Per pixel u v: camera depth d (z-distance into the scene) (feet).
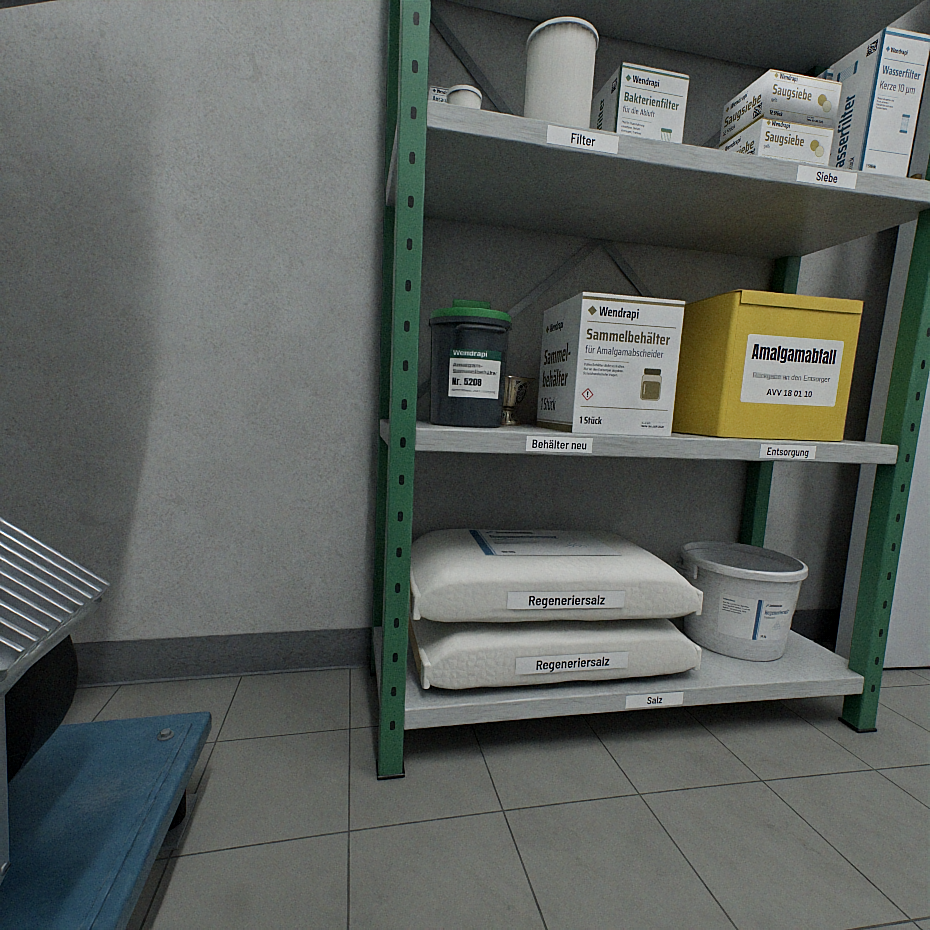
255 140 2.881
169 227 2.848
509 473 3.447
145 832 1.633
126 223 2.804
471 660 2.460
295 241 2.987
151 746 2.013
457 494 3.390
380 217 3.068
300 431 3.128
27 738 1.496
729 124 2.666
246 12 2.800
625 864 2.032
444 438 2.264
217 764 2.457
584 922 1.802
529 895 1.884
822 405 2.821
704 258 3.542
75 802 1.741
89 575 1.284
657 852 2.095
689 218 2.915
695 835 2.189
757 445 2.608
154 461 2.982
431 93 2.591
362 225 3.052
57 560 1.265
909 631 3.716
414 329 2.166
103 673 3.064
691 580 3.224
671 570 2.681
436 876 1.937
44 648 1.089
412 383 2.194
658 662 2.687
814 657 3.147
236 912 1.782
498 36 3.080
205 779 2.362
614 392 2.473
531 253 3.286
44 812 1.699
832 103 2.516
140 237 2.826
